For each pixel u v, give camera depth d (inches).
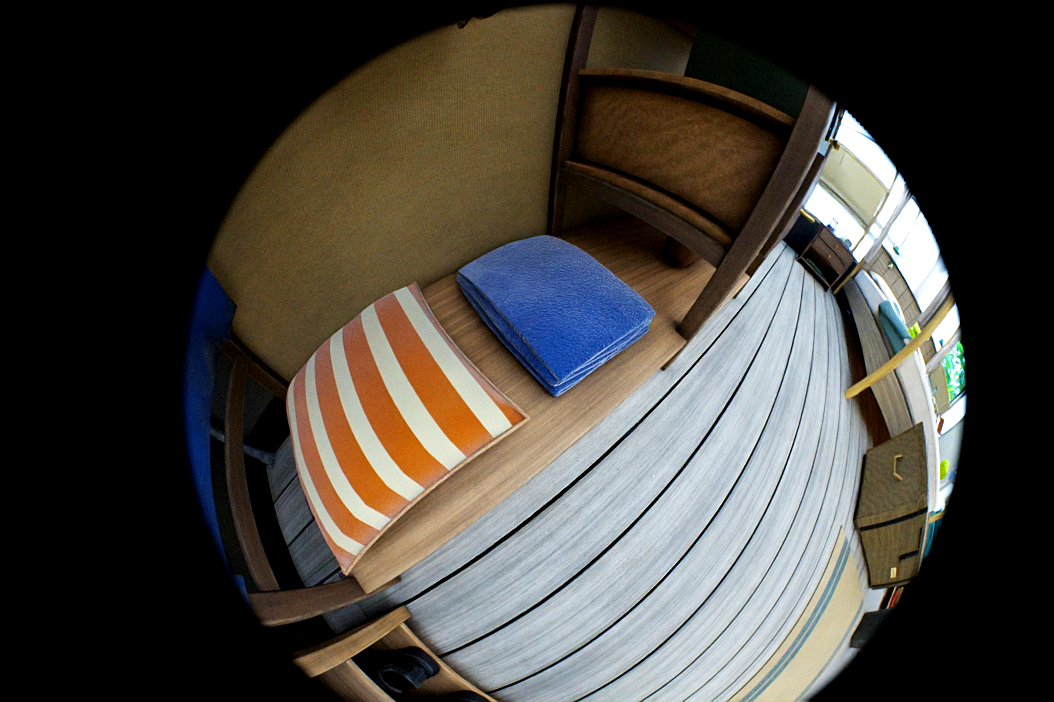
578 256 17.04
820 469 20.07
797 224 55.16
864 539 12.80
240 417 3.93
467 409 10.29
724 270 12.19
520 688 8.28
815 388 26.32
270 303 6.18
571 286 15.13
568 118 10.87
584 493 17.30
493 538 14.94
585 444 18.99
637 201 13.62
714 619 12.40
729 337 26.92
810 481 19.22
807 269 57.00
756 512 17.41
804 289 44.03
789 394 24.55
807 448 21.24
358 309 13.92
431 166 9.60
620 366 16.44
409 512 10.61
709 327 27.04
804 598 11.75
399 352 10.10
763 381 24.64
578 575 14.48
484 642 10.56
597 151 13.36
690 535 16.33
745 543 15.98
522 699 7.44
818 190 34.70
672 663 10.16
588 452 18.73
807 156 3.12
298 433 7.15
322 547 10.49
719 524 16.83
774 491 18.72
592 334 13.91
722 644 10.70
